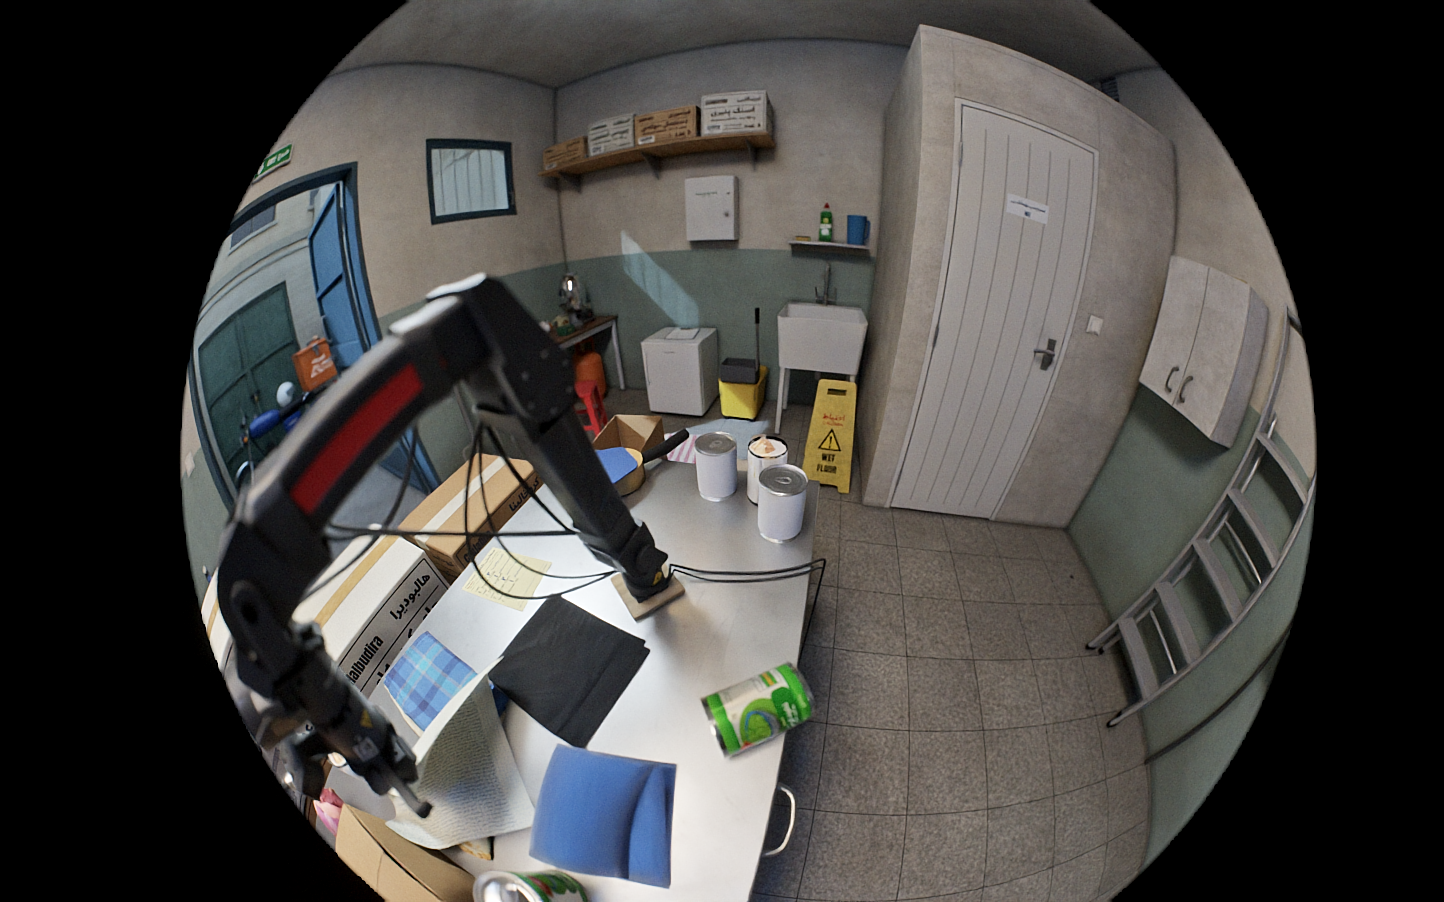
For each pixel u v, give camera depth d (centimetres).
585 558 55.7
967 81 71.7
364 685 30.8
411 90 69.7
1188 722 38.7
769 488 55.1
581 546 57.9
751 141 177.1
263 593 5.8
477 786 22.5
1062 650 107.9
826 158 189.1
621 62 157.3
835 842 66.5
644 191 224.1
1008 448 153.2
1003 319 122.4
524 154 181.5
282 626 6.6
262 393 141.9
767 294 254.3
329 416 10.3
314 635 10.1
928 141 92.2
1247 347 34.2
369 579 40.8
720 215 214.5
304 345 189.9
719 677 40.3
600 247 255.8
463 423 199.0
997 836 55.8
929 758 85.3
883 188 188.0
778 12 107.0
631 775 26.8
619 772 26.6
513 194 190.2
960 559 157.6
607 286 275.0
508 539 58.0
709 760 31.5
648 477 74.7
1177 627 59.0
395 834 10.4
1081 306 106.8
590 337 282.0
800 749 93.1
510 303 18.4
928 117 86.4
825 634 129.5
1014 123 75.7
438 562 59.3
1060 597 130.5
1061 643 110.7
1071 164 75.6
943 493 177.0
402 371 14.1
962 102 78.2
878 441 169.6
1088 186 77.6
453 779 21.7
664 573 52.8
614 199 230.6
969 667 111.2
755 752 32.4
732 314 269.1
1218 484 59.7
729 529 62.4
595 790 24.3
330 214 83.6
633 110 185.8
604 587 51.1
